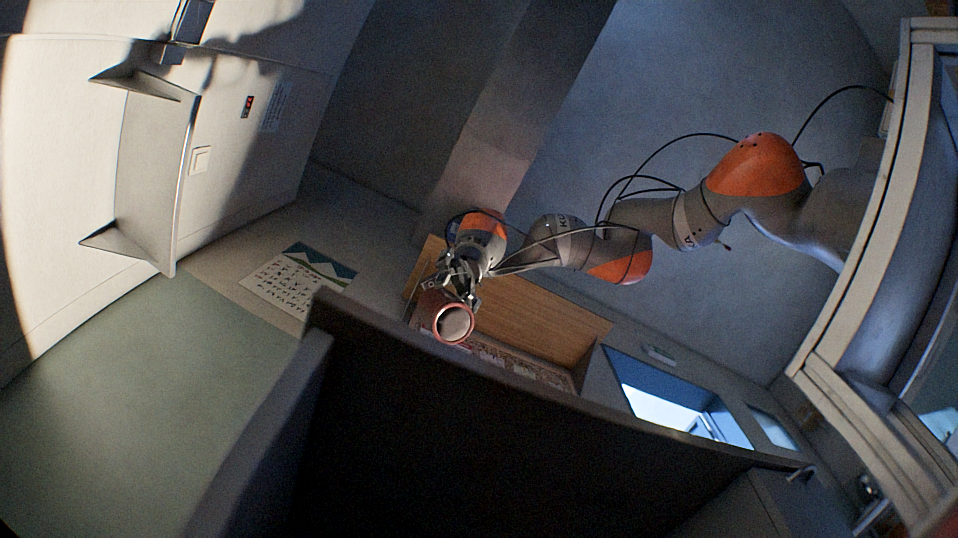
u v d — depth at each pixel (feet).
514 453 1.167
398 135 7.529
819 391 0.736
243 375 2.365
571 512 1.340
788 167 1.533
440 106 7.293
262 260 3.747
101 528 0.732
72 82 0.894
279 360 2.723
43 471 0.629
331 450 1.203
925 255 0.682
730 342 9.418
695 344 9.419
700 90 6.871
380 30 6.651
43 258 1.059
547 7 4.848
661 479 1.264
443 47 6.813
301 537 1.488
